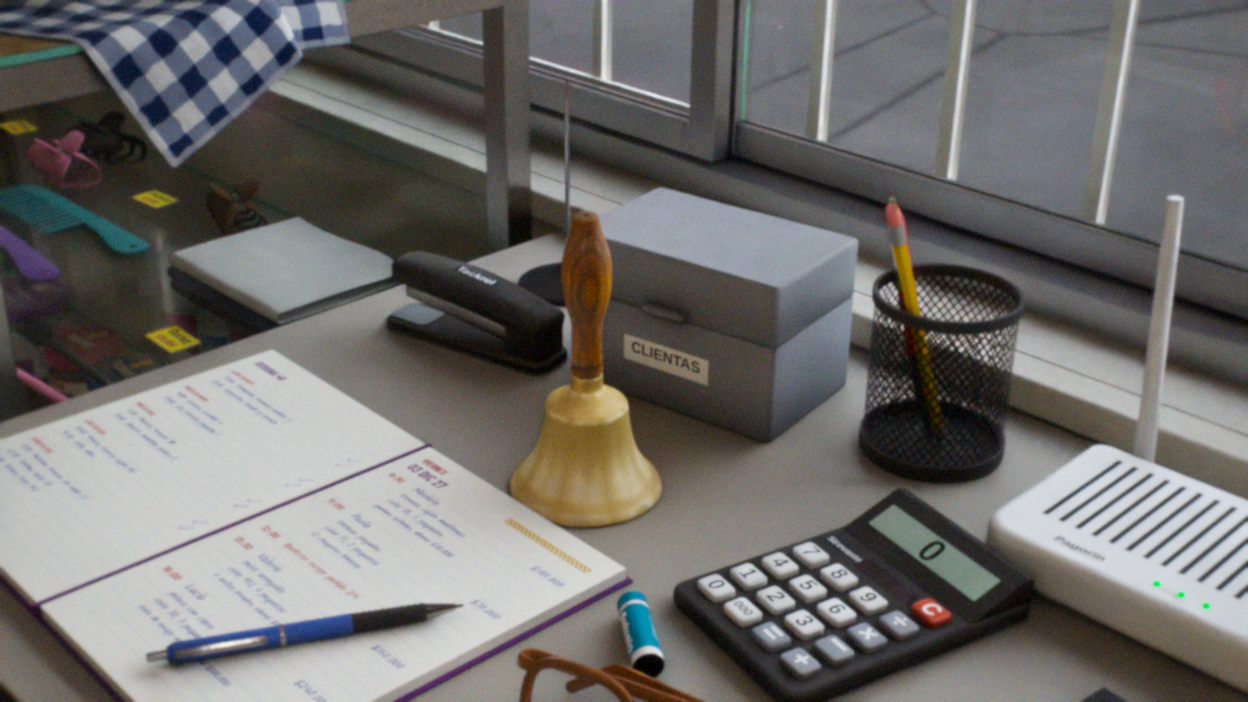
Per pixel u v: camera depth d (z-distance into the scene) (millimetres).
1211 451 842
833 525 808
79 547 766
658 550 785
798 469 860
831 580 739
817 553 759
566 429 800
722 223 928
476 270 984
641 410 919
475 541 776
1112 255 980
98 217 1392
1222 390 903
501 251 1138
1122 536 747
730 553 783
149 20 928
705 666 700
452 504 807
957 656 710
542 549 770
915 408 833
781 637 697
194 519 790
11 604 736
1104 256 984
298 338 1001
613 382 939
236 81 955
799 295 864
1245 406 886
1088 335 969
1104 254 983
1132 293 968
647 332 908
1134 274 973
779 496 834
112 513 795
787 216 1125
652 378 918
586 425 797
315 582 742
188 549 766
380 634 705
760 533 800
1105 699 669
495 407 920
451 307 990
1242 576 719
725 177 1157
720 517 814
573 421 798
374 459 848
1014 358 847
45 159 1482
